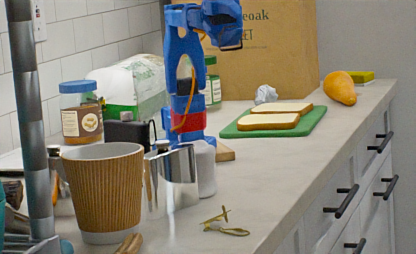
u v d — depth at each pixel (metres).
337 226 1.711
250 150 1.648
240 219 1.233
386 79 2.354
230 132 1.771
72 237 1.209
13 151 1.705
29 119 0.945
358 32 2.403
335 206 1.738
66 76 2.000
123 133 1.453
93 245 1.169
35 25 1.862
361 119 1.855
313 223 1.558
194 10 1.335
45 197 0.962
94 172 1.137
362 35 2.402
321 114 1.895
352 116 1.894
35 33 1.865
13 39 0.932
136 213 1.179
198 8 1.365
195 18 1.324
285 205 1.283
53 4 1.950
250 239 1.145
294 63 2.138
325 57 2.442
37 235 0.966
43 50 1.907
